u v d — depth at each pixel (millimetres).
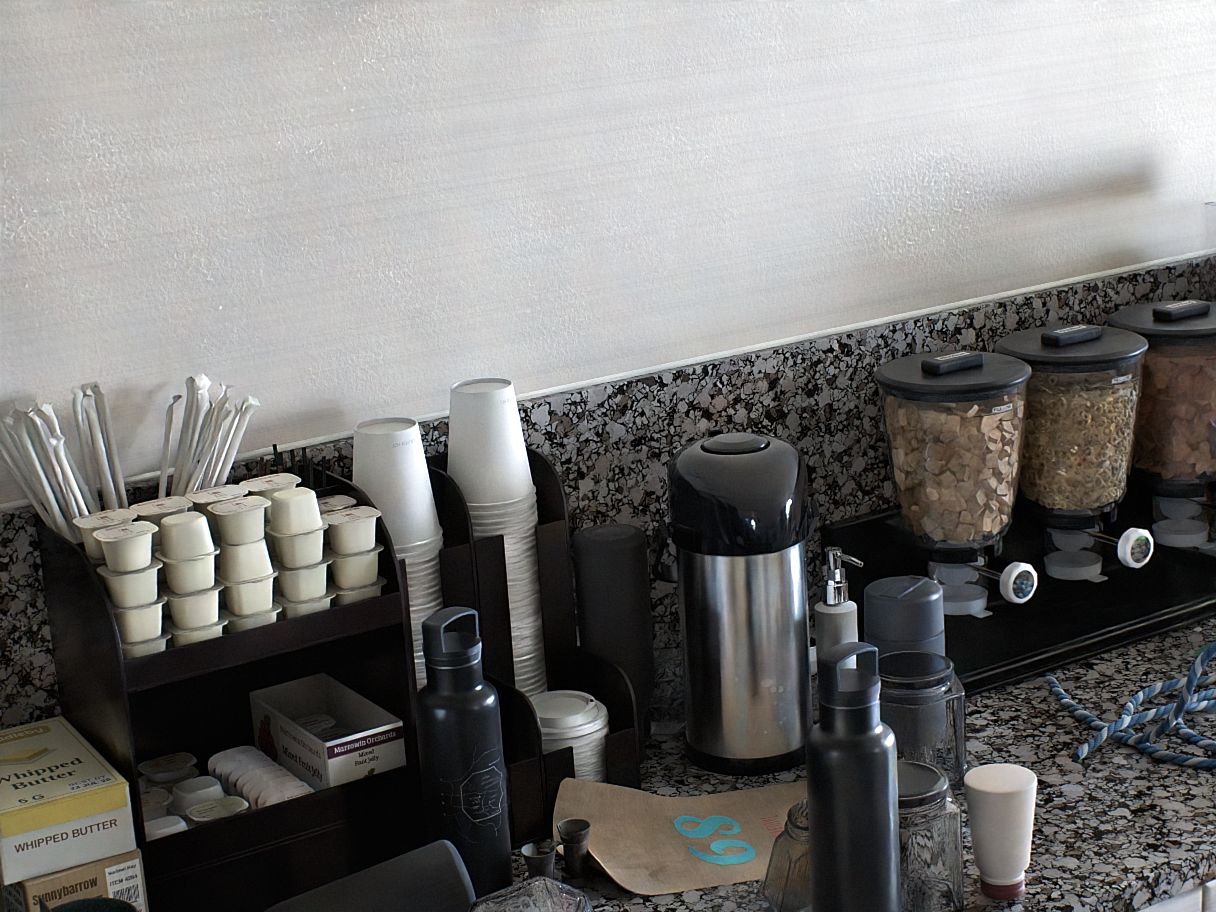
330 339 2214
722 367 2449
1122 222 2752
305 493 2024
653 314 2411
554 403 2343
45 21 2005
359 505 2108
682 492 2234
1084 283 2713
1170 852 2063
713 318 2454
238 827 2027
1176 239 2806
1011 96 2619
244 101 2119
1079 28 2655
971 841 2112
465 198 2264
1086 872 2036
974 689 2442
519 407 2321
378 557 2095
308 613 2042
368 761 2094
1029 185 2660
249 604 2009
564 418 2353
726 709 2275
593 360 2381
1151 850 2069
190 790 2081
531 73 2277
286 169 2155
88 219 2061
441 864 1930
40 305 2052
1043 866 2053
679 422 2432
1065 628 2594
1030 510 2574
